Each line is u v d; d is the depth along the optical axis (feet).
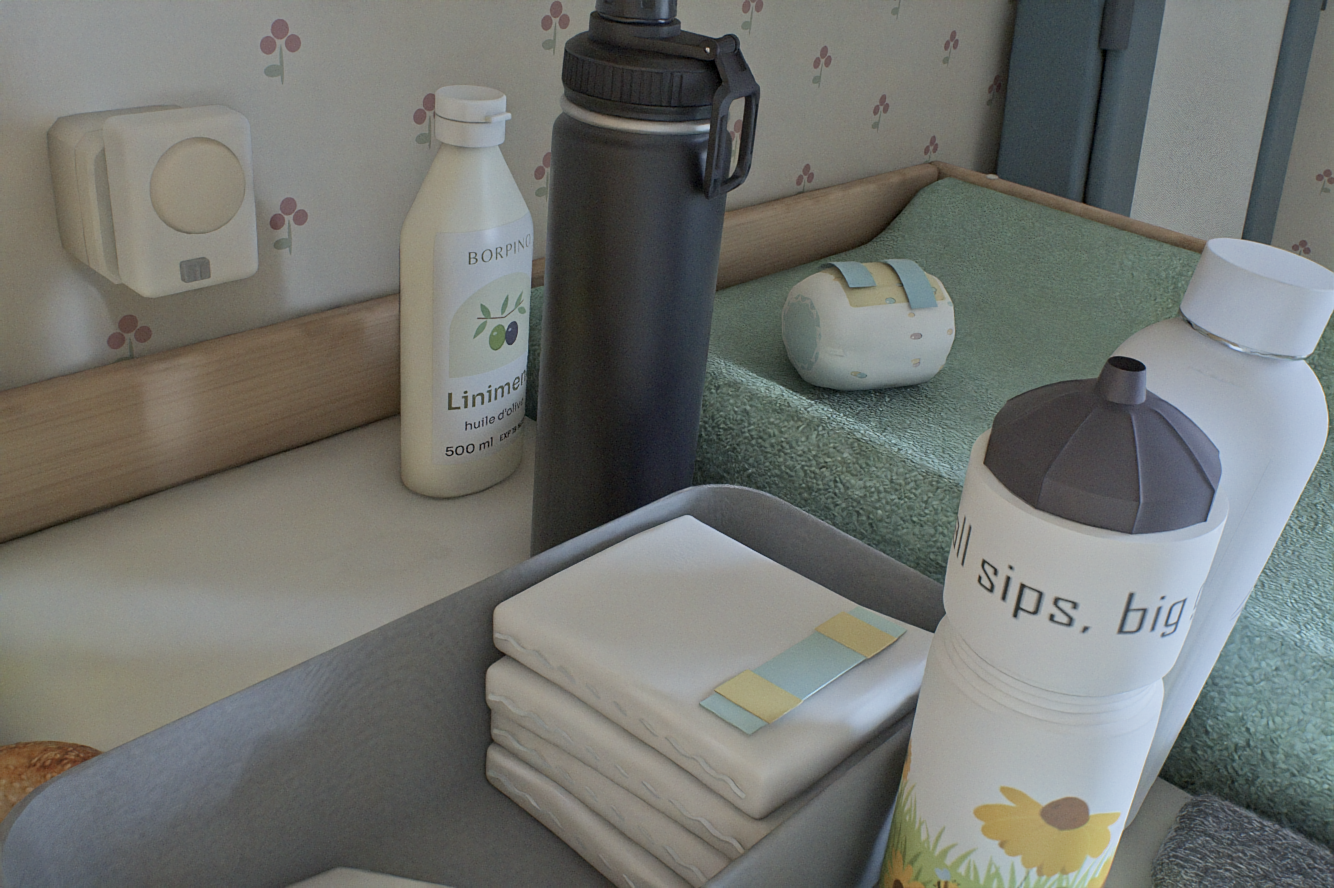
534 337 2.275
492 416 2.055
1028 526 0.962
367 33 2.073
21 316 1.836
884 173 3.293
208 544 1.905
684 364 1.712
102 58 1.778
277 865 1.306
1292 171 4.936
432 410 2.000
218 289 2.055
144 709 1.574
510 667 1.393
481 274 1.918
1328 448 2.345
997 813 1.077
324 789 1.321
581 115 1.562
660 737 1.241
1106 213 3.147
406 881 1.287
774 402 1.983
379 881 1.288
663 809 1.270
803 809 1.139
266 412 2.098
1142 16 3.362
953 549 1.068
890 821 1.334
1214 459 0.982
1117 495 0.932
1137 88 3.467
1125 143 3.512
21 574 1.796
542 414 1.790
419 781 1.426
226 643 1.702
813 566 1.608
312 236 2.147
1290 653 1.506
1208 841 1.419
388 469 2.152
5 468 1.803
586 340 1.672
